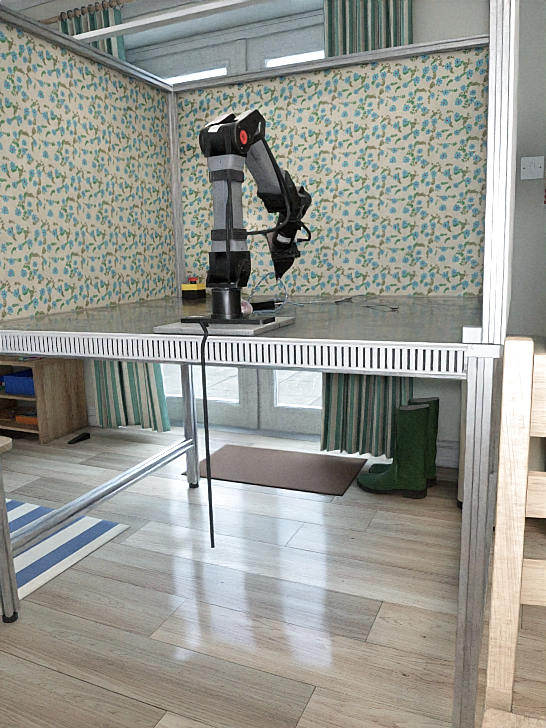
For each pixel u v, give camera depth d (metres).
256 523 2.098
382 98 1.911
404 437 2.242
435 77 1.836
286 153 2.074
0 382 3.382
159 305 1.910
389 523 2.065
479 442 0.971
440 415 2.579
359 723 1.172
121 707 1.234
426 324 1.199
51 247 1.684
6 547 1.515
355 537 1.970
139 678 1.321
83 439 3.132
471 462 0.973
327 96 1.981
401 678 1.297
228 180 1.156
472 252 1.888
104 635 1.480
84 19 2.807
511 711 0.637
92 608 1.599
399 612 1.544
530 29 2.172
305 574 1.748
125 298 2.018
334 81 1.962
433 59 1.829
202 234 2.263
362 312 1.484
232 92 2.112
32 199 1.607
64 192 1.721
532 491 0.622
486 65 1.772
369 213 1.996
